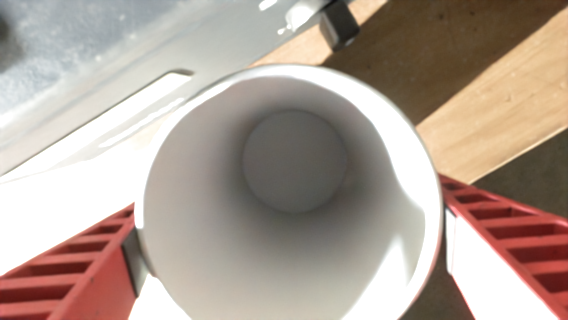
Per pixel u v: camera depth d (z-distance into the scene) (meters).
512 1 0.201
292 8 0.128
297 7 0.126
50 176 0.225
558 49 0.203
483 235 0.089
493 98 0.208
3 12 0.087
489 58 0.205
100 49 0.087
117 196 0.225
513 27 0.203
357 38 0.207
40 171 0.160
